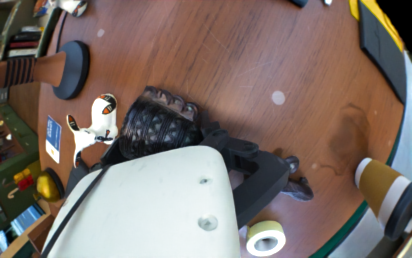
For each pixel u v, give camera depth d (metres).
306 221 0.172
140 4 0.111
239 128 0.152
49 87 0.187
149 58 0.142
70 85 0.159
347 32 0.057
